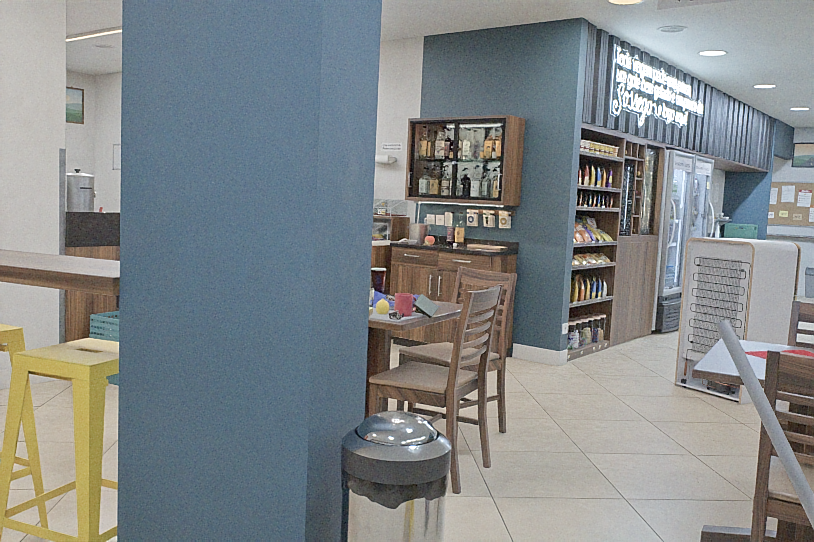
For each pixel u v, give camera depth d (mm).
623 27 5998
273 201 1781
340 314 1887
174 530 1977
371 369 3674
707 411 4838
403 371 3566
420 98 6711
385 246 6593
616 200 6754
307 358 1773
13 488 3115
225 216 1840
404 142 6846
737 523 3107
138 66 1918
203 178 1859
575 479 3521
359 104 1888
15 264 2169
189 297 1903
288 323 1788
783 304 5185
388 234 6807
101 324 4799
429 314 3359
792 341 3401
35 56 4557
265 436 1838
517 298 6199
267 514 1852
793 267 5201
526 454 3841
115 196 9822
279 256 1785
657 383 5556
